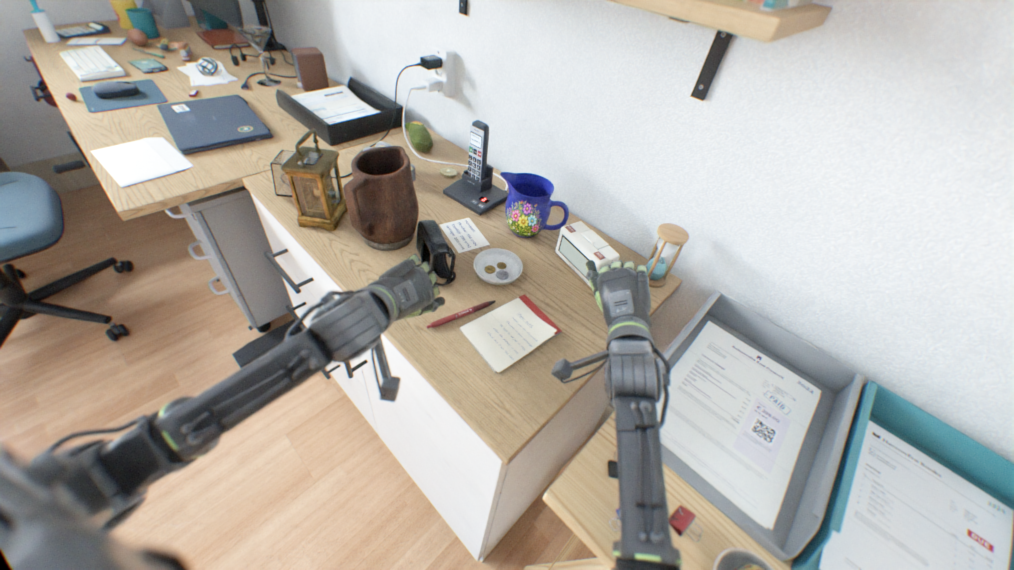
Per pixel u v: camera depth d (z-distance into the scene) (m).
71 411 1.224
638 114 0.787
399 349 0.667
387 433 1.087
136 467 0.386
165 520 1.053
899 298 0.626
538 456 0.787
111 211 1.900
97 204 1.925
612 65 0.780
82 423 1.203
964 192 0.528
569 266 0.850
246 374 0.417
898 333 0.647
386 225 0.764
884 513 0.563
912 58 0.508
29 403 1.226
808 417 0.662
